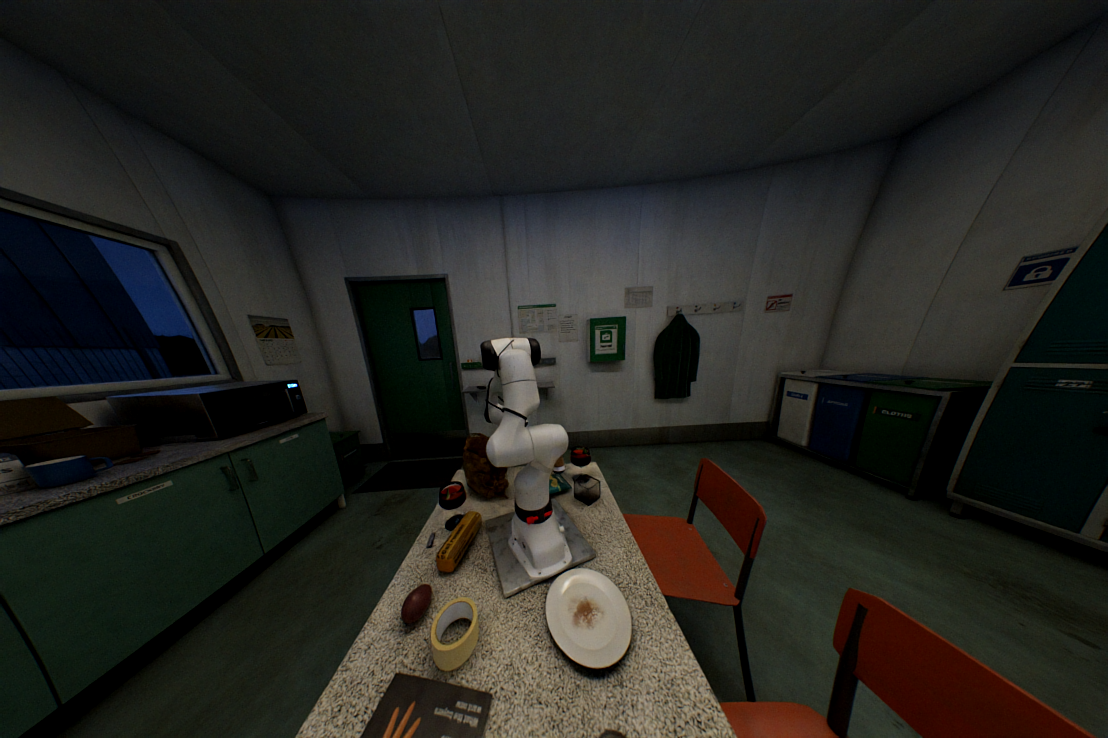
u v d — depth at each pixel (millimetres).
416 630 600
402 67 1397
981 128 2133
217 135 1872
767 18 1385
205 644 1368
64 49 1557
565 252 2559
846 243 2592
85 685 1186
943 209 2209
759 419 3010
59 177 1574
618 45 1357
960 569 1562
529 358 755
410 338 2806
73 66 1624
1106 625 1399
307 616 1397
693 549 1093
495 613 618
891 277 2400
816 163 2440
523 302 2668
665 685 495
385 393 2952
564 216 2485
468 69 1400
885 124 2240
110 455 1380
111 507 1183
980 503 1824
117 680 1291
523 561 722
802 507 1952
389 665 549
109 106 1769
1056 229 1897
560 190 2413
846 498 2054
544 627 584
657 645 547
